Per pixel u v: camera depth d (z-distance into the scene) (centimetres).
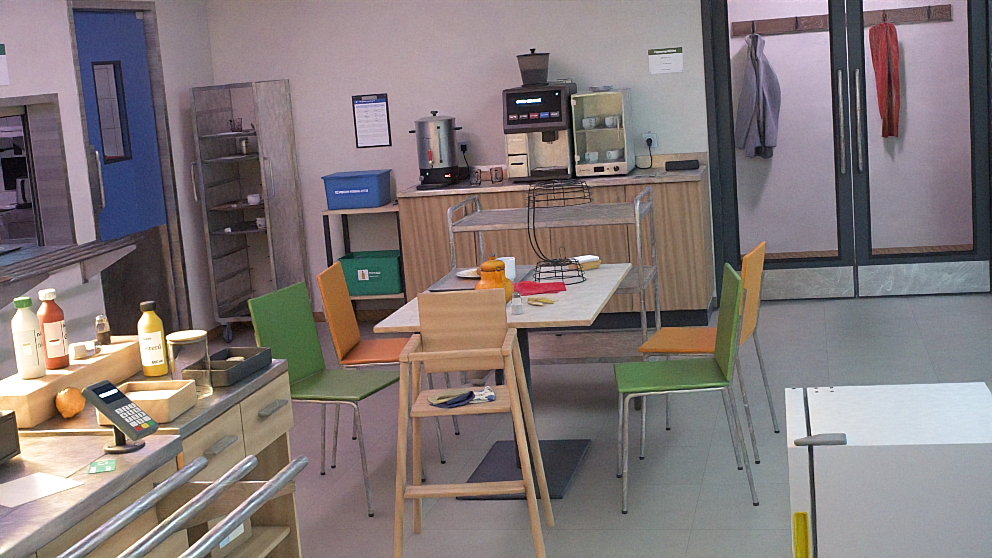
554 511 515.5
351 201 876.1
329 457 610.0
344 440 635.5
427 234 840.8
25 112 726.7
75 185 740.6
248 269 921.3
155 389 343.8
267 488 285.0
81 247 730.6
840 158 850.5
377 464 593.6
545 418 645.3
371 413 680.1
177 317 864.4
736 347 497.5
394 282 879.3
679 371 520.1
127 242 727.5
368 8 887.8
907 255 851.7
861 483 281.9
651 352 563.5
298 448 628.4
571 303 522.1
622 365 537.0
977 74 824.8
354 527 515.7
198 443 329.7
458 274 597.3
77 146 744.3
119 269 794.5
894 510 281.5
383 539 500.3
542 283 553.9
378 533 507.1
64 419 337.4
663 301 816.6
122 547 290.0
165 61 850.7
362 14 889.3
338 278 610.3
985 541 279.1
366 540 500.7
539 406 667.6
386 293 882.0
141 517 298.6
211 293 901.7
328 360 809.5
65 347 356.3
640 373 521.9
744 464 553.0
